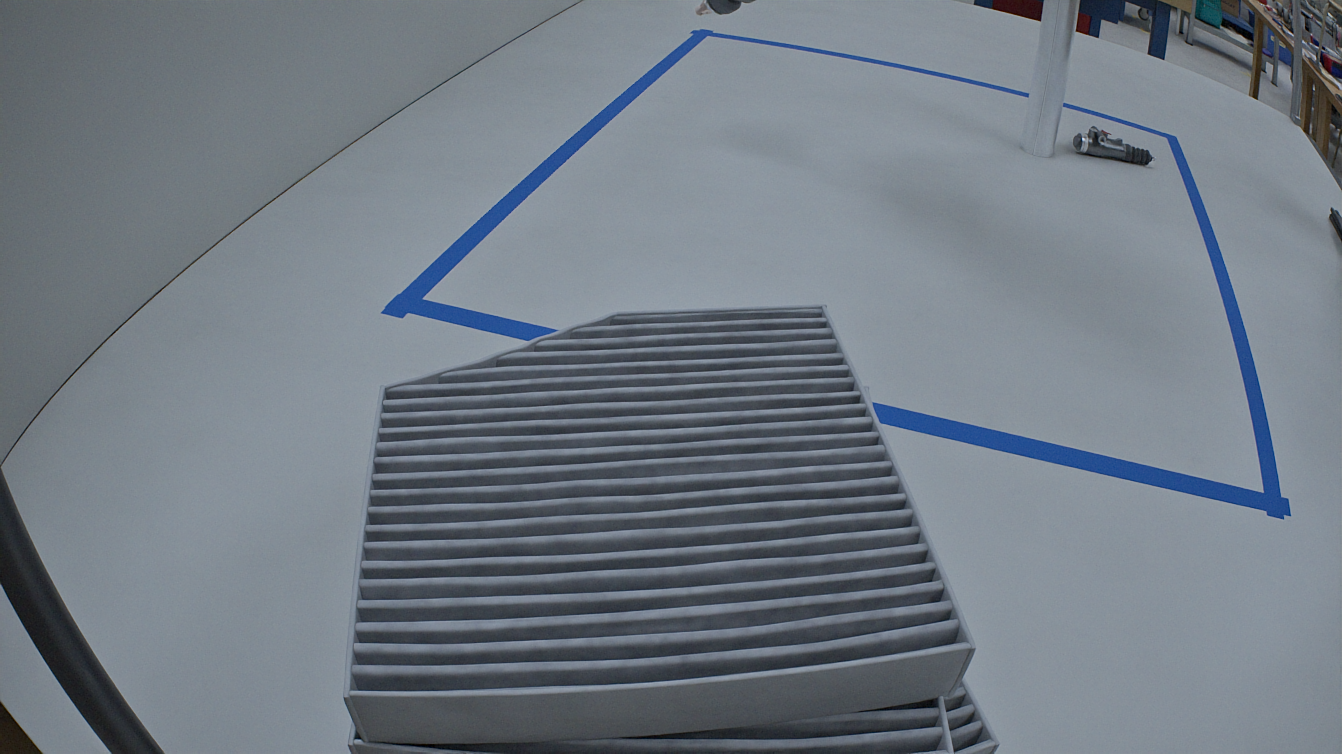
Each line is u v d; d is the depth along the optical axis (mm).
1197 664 428
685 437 365
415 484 339
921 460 566
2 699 323
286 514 503
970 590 482
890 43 1263
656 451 357
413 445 351
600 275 719
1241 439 588
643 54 1152
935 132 994
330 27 816
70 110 510
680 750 285
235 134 731
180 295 680
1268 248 854
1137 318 711
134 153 608
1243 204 943
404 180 843
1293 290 784
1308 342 705
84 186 558
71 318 578
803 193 848
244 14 686
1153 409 614
